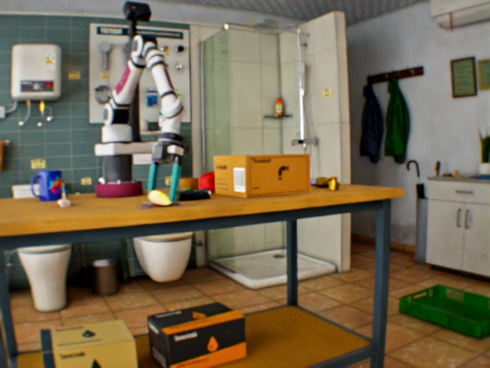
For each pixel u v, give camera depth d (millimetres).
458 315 2326
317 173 3655
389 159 4195
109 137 1476
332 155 3469
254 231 4002
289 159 1427
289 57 3901
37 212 1091
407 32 3844
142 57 1327
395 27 3969
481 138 3145
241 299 2897
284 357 1512
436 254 3264
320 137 3590
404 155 4019
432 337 2089
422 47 3709
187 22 3580
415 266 3491
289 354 1535
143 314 2622
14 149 2988
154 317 1518
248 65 3893
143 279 3406
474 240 2943
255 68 3929
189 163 3670
